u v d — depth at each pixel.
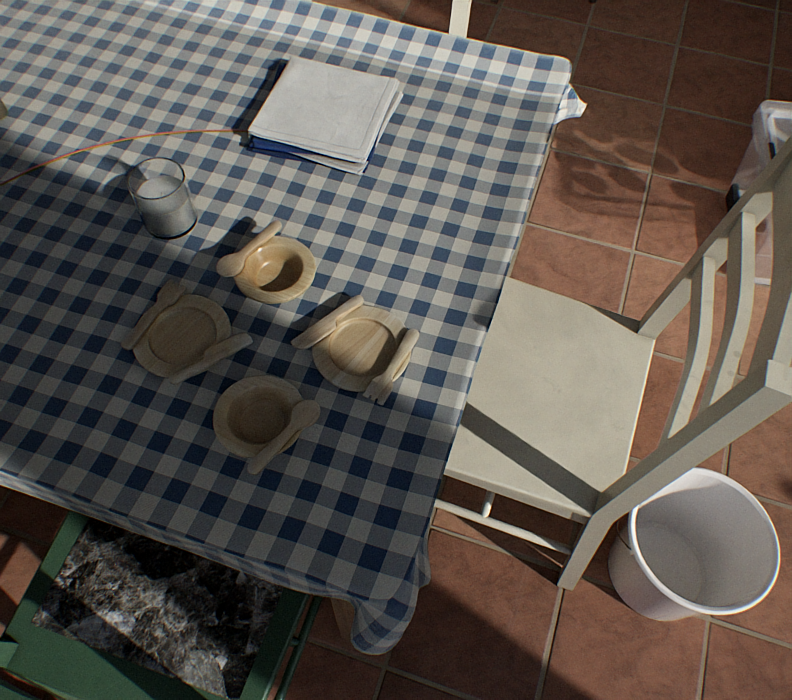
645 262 2.014
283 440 0.884
